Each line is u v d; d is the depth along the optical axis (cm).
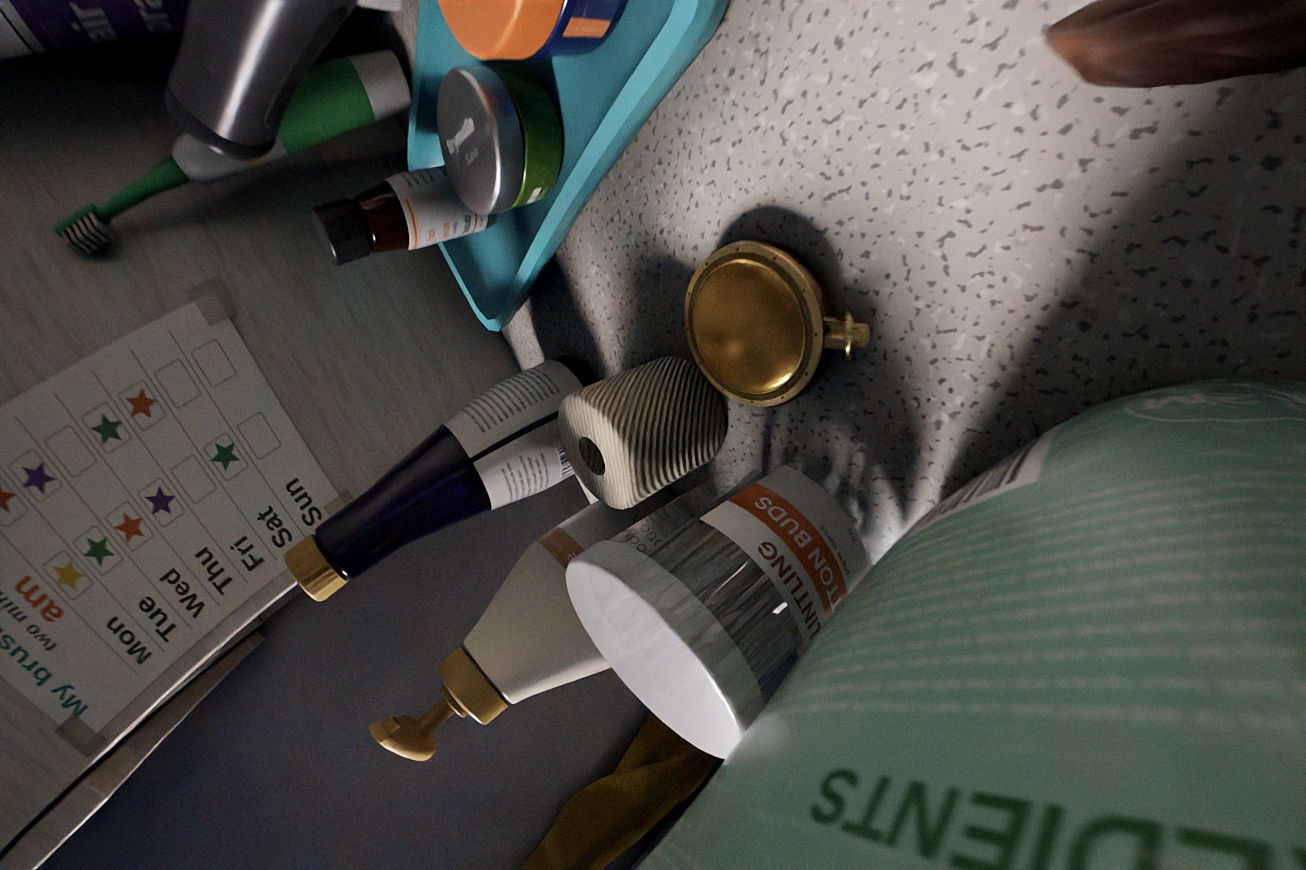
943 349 8.4
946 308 7.6
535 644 17.2
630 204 10.5
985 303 7.0
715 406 14.4
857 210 7.2
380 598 54.8
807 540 11.7
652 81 5.6
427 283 17.9
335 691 52.7
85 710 11.2
